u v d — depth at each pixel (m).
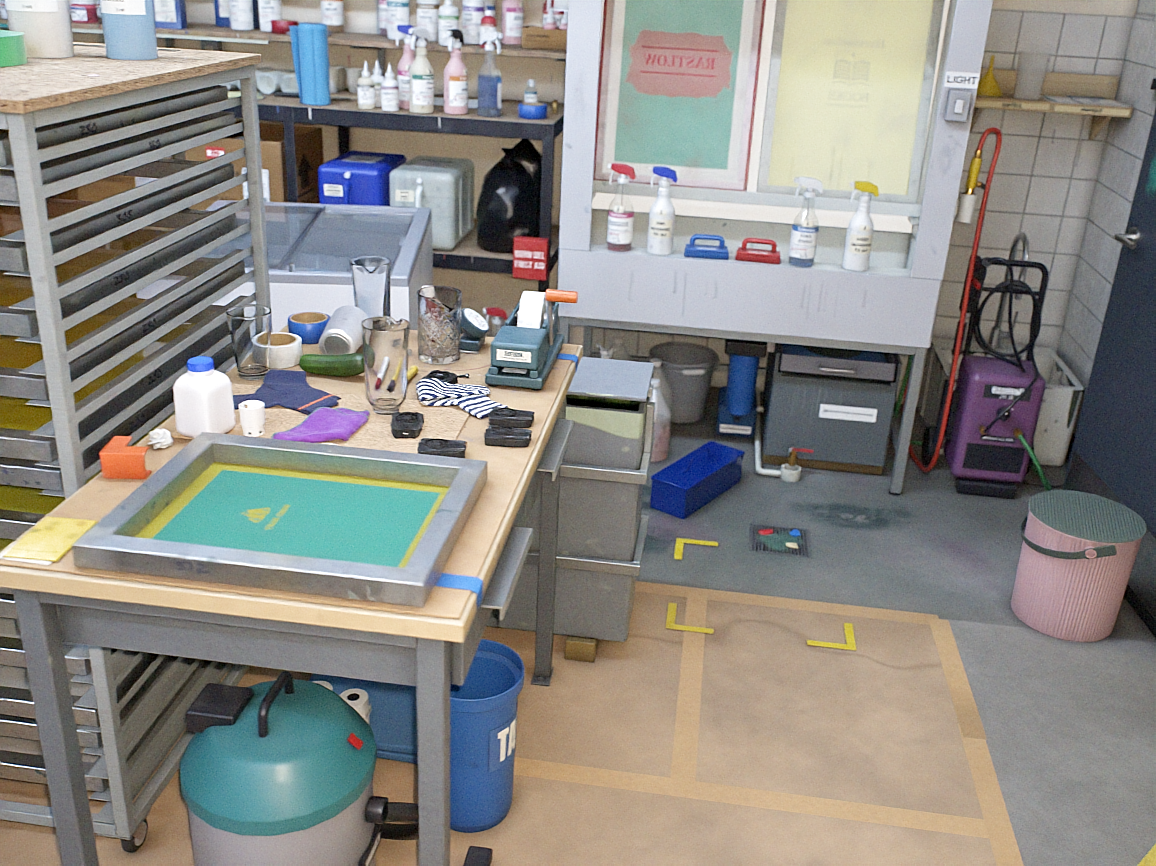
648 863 2.295
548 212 4.022
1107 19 4.092
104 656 2.001
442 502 1.719
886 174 4.029
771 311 3.744
